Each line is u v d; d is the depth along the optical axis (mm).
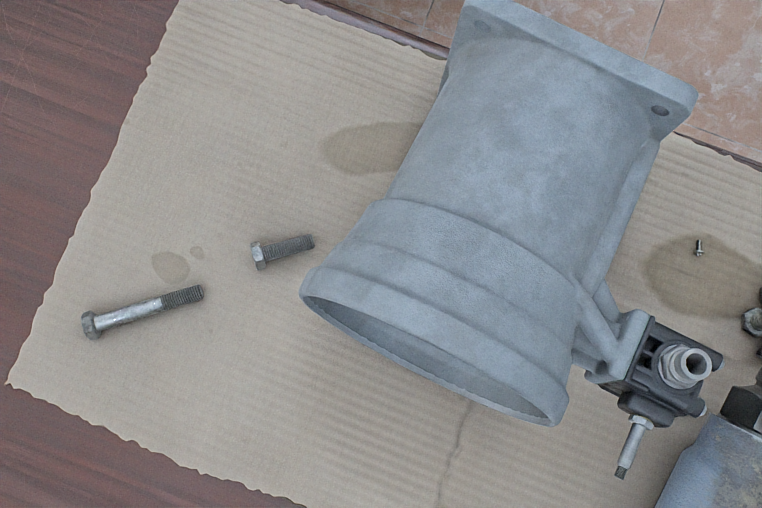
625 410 467
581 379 575
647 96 456
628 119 471
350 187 596
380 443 568
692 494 494
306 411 571
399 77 609
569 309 446
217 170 598
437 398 573
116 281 585
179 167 598
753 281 586
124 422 570
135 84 612
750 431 491
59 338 579
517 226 434
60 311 582
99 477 569
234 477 565
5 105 609
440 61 611
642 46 1406
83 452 571
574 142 450
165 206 594
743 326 577
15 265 591
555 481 564
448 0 1419
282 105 606
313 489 563
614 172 470
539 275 428
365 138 602
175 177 597
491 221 433
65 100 610
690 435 569
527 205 437
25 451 571
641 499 562
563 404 441
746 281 586
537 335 420
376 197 595
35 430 573
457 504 562
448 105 481
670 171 598
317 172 598
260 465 566
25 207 598
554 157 445
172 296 571
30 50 616
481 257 420
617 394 491
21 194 599
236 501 566
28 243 594
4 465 570
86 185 600
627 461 455
